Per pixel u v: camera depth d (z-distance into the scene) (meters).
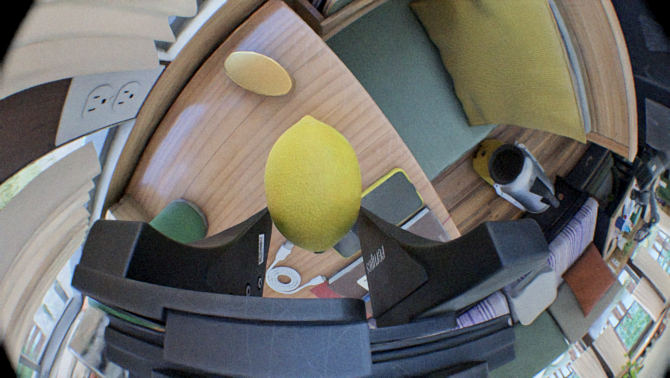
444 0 0.287
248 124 0.260
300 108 0.259
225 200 0.302
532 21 0.181
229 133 0.262
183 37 0.151
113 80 0.098
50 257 0.077
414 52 0.453
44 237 0.065
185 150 0.263
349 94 0.256
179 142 0.256
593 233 0.951
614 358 0.421
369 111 0.268
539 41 0.196
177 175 0.277
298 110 0.259
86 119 0.092
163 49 0.151
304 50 0.227
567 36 0.181
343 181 0.115
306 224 0.112
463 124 0.546
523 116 0.336
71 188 0.089
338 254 0.362
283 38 0.217
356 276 0.364
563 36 0.187
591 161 1.045
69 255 0.121
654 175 0.256
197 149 0.265
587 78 0.211
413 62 0.465
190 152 0.265
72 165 0.089
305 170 0.110
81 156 0.099
